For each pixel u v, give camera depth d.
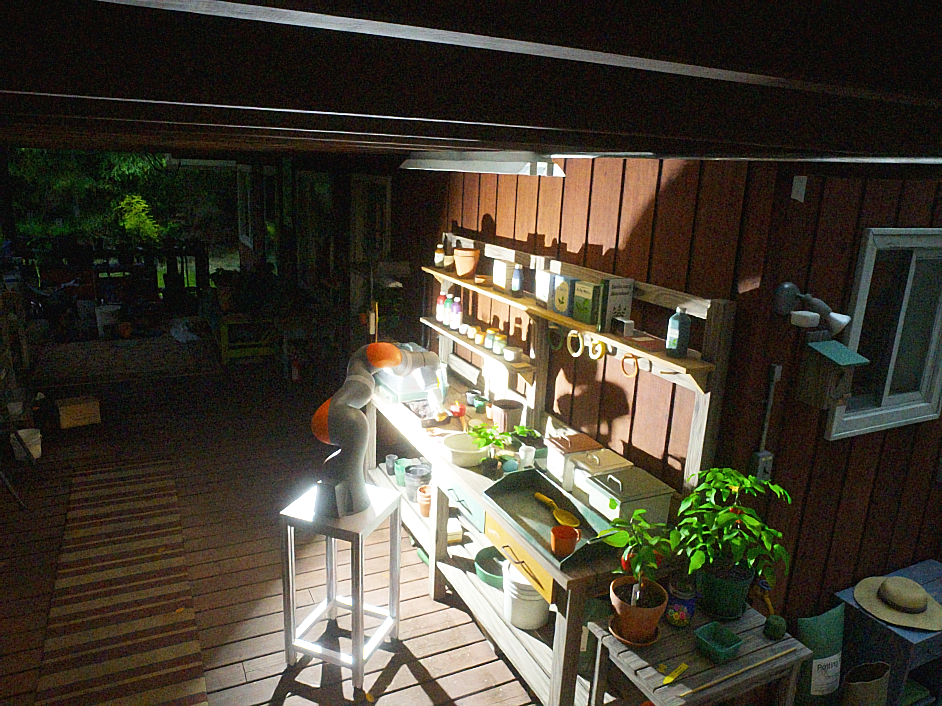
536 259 3.424
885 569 3.120
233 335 7.362
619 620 2.166
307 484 4.743
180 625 3.234
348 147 3.332
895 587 2.831
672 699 1.941
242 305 7.754
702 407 2.431
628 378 2.938
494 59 0.979
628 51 0.370
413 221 5.044
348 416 2.763
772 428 2.497
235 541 3.988
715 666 2.087
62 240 9.821
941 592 2.983
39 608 3.311
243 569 3.719
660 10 0.372
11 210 9.490
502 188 3.808
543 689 2.626
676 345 2.406
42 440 5.244
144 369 7.080
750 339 2.314
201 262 10.498
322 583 3.629
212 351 7.851
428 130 1.594
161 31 0.790
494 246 3.812
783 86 0.464
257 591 3.533
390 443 5.143
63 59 0.756
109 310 8.179
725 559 2.321
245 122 1.417
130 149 5.796
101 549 3.822
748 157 1.632
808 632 2.708
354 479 2.829
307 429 5.715
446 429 3.580
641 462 2.899
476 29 0.330
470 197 4.171
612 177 2.934
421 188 4.861
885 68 0.461
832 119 1.310
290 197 8.785
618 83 1.079
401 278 5.355
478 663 3.087
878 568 3.087
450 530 3.631
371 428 4.403
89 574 3.591
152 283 9.610
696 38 0.387
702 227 2.490
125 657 3.006
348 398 2.885
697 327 2.549
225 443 5.356
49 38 0.745
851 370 2.416
